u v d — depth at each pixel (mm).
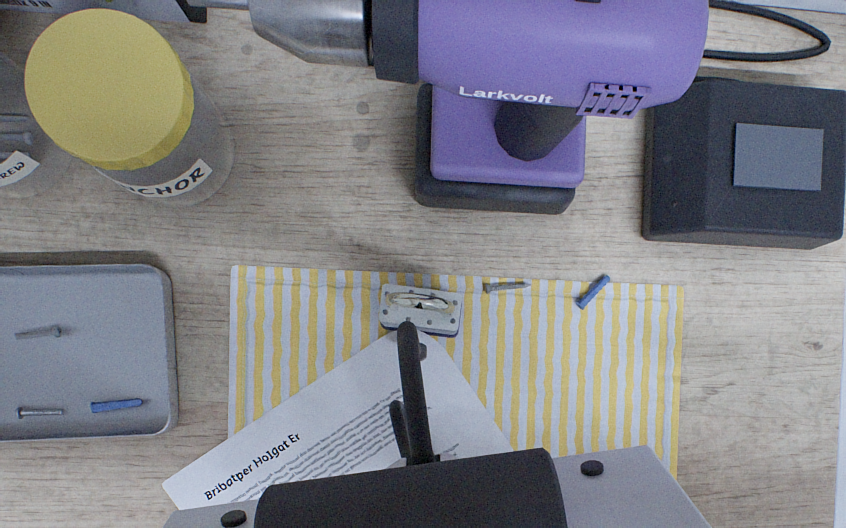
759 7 491
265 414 468
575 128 418
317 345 470
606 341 491
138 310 456
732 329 502
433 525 142
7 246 448
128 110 361
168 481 463
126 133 361
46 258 451
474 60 279
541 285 485
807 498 513
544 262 485
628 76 286
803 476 512
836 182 459
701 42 284
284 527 142
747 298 502
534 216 483
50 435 450
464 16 269
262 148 462
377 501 145
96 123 359
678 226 459
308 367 470
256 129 461
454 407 481
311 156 466
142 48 360
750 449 506
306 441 471
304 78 463
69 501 458
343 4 270
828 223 459
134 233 456
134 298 456
